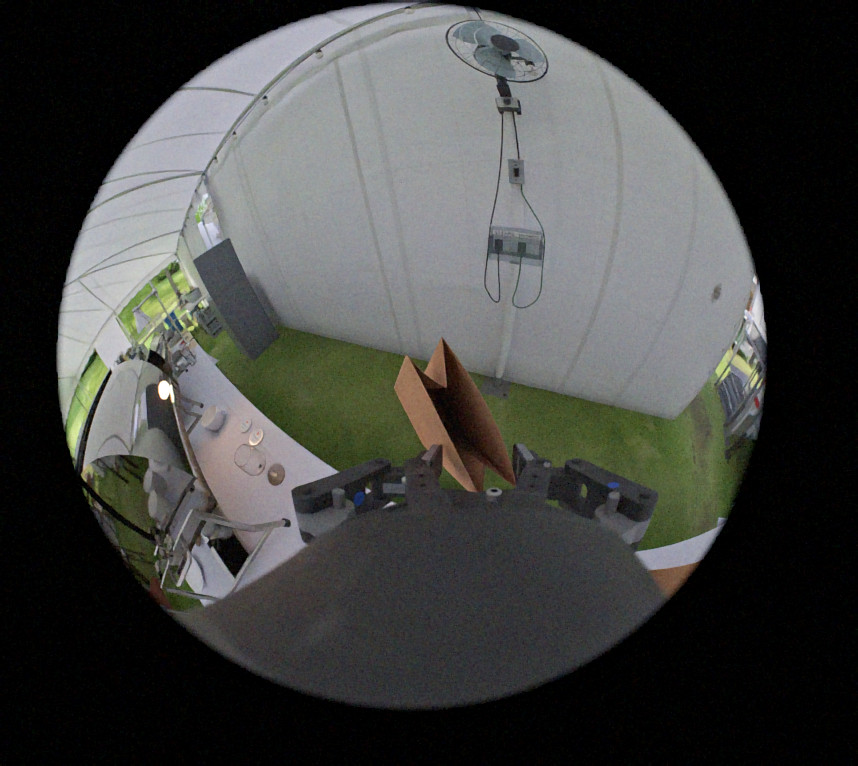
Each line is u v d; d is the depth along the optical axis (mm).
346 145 739
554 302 912
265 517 365
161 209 1064
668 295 489
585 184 471
